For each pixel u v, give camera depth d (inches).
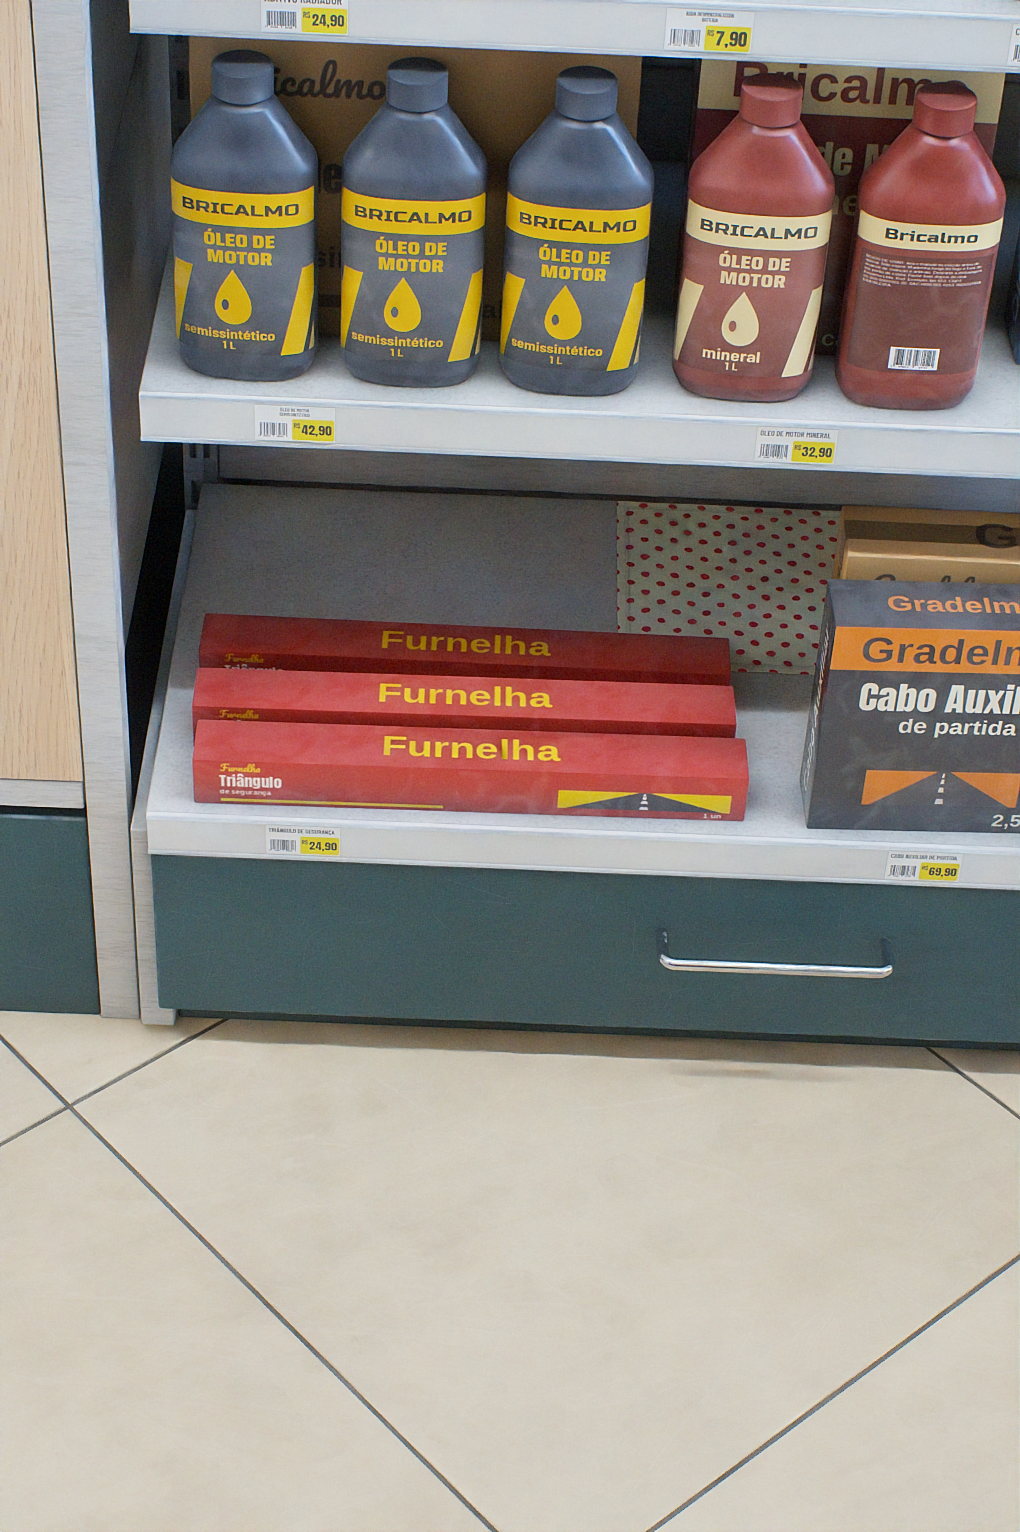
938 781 87.41
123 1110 92.41
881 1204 90.65
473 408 81.47
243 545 98.72
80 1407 83.48
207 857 89.11
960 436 81.76
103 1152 91.01
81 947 93.54
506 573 98.10
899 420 81.92
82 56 73.16
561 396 82.16
